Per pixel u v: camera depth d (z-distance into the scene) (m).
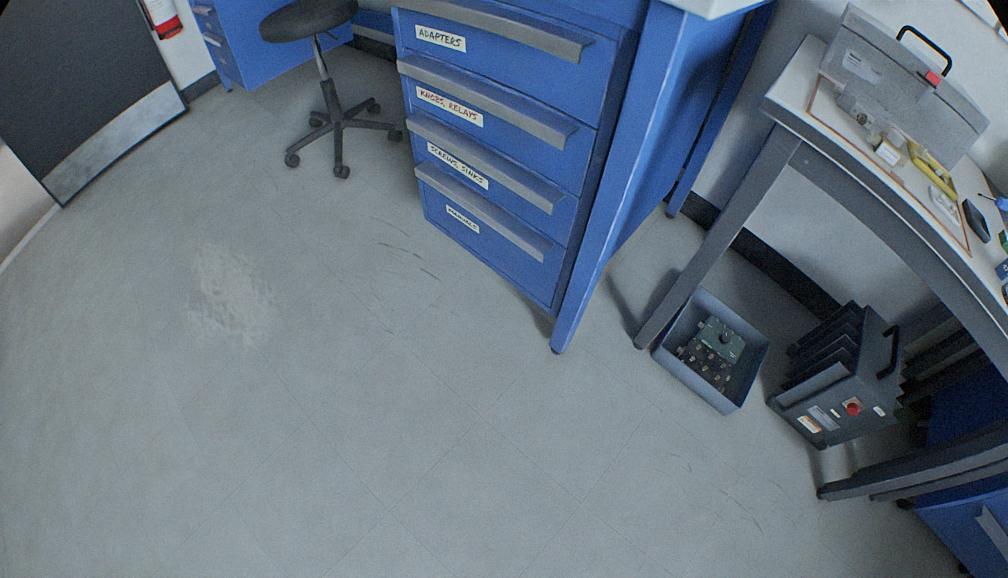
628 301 1.046
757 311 1.044
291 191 1.237
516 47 0.441
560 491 0.804
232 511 0.734
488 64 0.494
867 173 0.310
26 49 0.655
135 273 1.061
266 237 1.134
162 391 0.863
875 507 0.731
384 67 1.690
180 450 0.790
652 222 1.196
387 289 1.045
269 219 1.172
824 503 0.757
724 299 1.061
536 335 0.989
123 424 0.801
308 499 0.769
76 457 0.726
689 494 0.794
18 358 0.851
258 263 1.082
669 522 0.764
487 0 0.409
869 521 0.713
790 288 1.069
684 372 0.895
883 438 0.831
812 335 0.884
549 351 0.968
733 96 0.777
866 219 0.369
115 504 0.687
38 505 0.618
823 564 0.676
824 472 0.798
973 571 0.454
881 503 0.734
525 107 0.491
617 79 0.383
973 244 0.264
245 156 1.353
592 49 0.375
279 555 0.699
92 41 0.923
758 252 1.089
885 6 0.395
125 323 0.961
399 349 0.960
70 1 0.704
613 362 0.957
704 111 0.821
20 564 0.497
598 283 1.072
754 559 0.706
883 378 0.607
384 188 1.238
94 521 0.648
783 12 0.582
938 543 0.631
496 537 0.753
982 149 0.384
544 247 0.689
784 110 0.347
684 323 1.012
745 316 1.034
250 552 0.693
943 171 0.328
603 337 0.991
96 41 0.940
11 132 0.800
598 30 0.352
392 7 0.520
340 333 0.976
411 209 1.191
